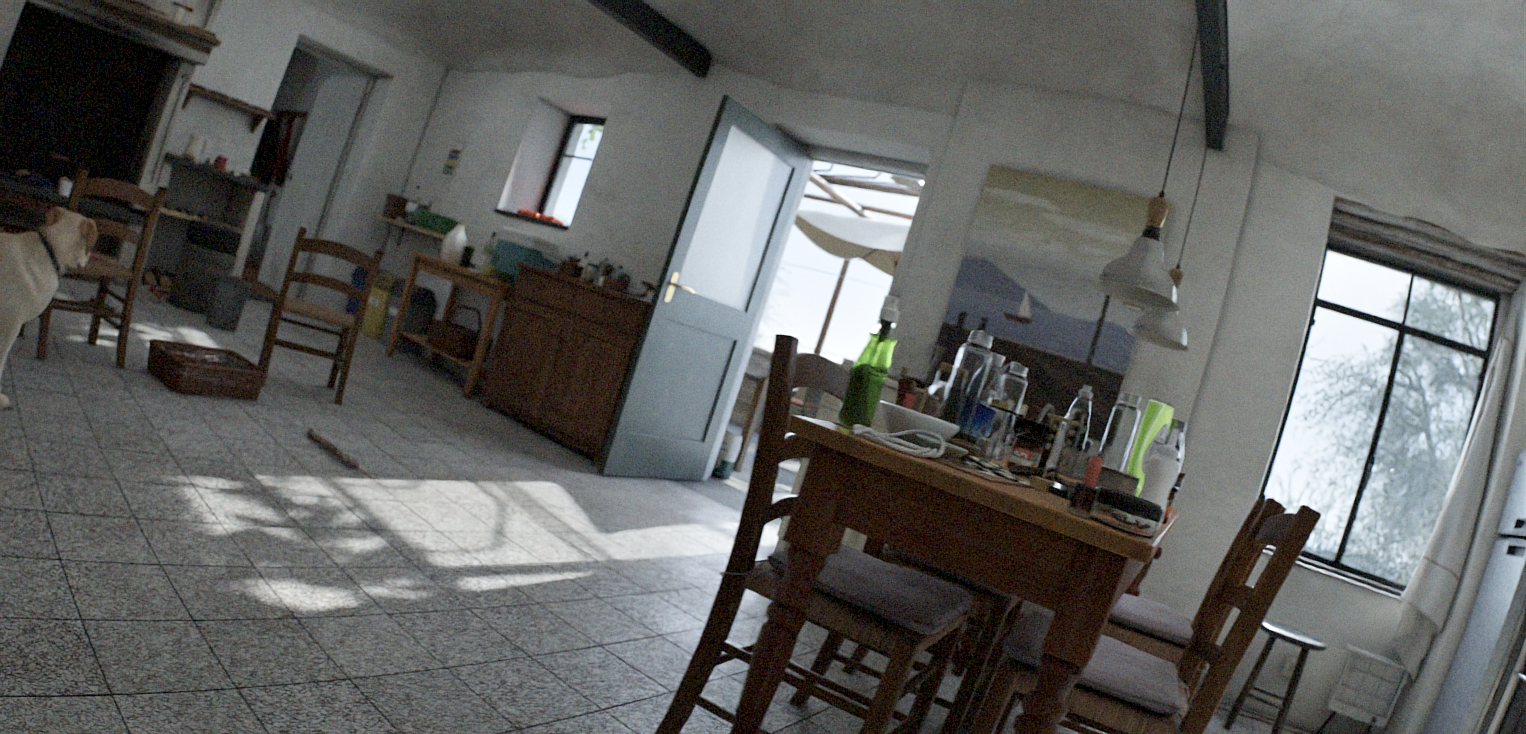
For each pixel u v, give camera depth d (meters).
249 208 4.894
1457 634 2.473
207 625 1.331
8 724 0.760
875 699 1.369
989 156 3.785
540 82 5.678
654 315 4.040
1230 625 3.274
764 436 1.521
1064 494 1.358
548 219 5.439
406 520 2.410
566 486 3.604
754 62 4.643
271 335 3.278
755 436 8.130
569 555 2.678
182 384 2.643
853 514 1.278
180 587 1.408
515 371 4.646
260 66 5.015
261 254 7.607
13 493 1.349
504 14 5.615
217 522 1.790
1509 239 2.534
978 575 1.170
